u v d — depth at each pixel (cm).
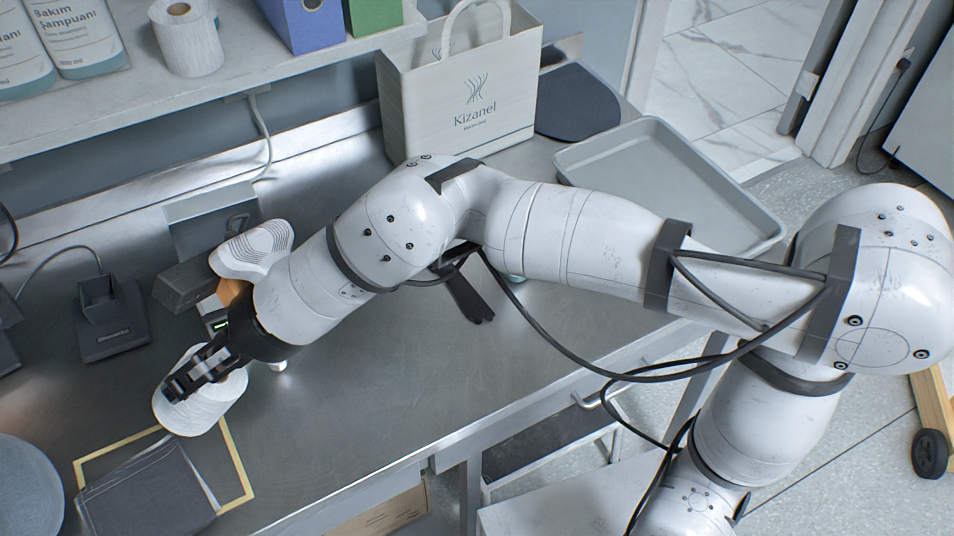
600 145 134.8
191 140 126.1
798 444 58.0
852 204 45.9
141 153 123.0
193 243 116.9
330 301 58.3
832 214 46.4
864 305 41.8
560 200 49.5
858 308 42.0
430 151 127.5
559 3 146.3
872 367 44.9
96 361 107.5
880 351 43.4
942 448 181.2
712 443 63.1
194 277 62.4
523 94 130.2
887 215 44.2
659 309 48.8
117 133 118.4
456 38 127.2
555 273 50.1
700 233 124.1
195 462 97.6
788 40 316.1
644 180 132.2
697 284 44.8
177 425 72.0
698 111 284.9
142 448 98.8
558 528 107.7
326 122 134.5
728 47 312.5
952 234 244.4
